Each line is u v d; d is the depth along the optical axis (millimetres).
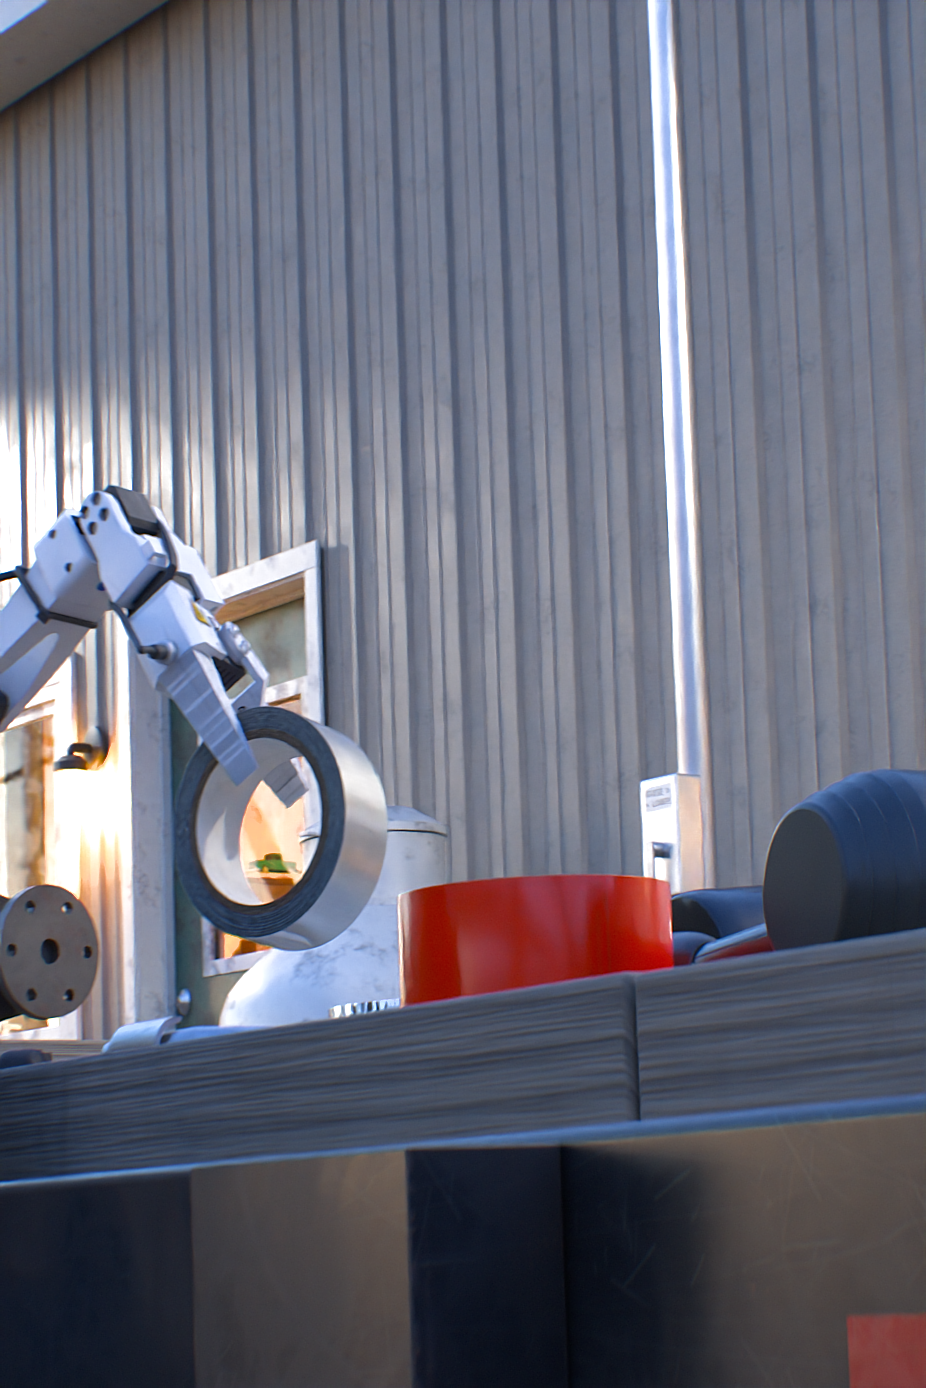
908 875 1090
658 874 6117
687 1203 753
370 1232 774
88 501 1771
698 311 7369
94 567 1774
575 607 7677
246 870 12676
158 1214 947
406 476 8282
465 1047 922
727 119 7318
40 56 9760
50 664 1829
